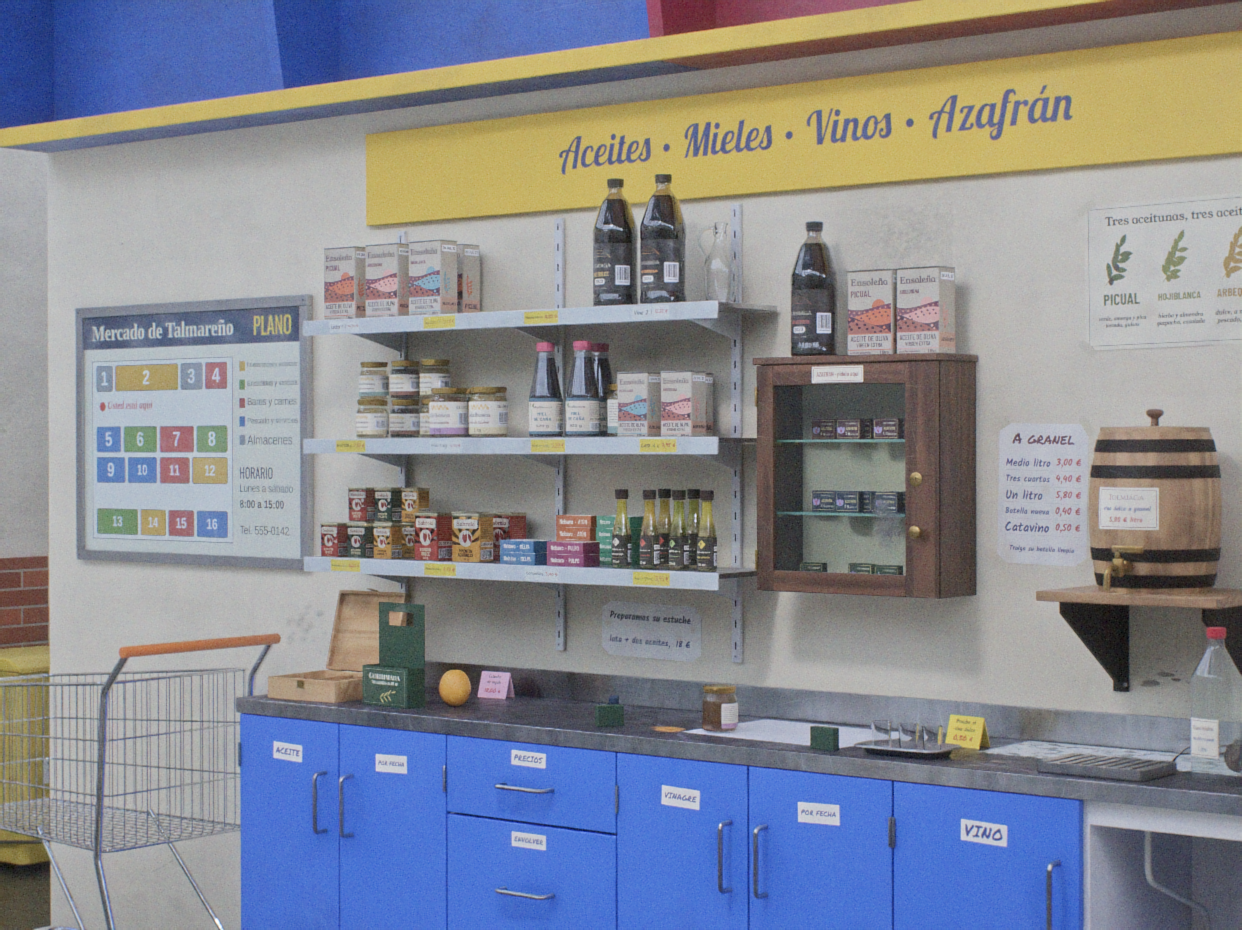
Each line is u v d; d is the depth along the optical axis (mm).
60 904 6976
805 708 5271
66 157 6928
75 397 6911
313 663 6290
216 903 6542
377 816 5488
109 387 6791
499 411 5614
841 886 4677
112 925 5933
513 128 5797
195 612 6586
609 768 5048
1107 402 4816
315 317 6274
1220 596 4416
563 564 5450
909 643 5119
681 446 5196
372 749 5496
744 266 5388
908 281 4989
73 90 6899
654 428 5311
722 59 5308
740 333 5385
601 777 5062
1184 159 4705
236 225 6466
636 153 5555
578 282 5699
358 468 6177
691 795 4909
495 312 5539
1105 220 4814
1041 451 4911
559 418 5503
